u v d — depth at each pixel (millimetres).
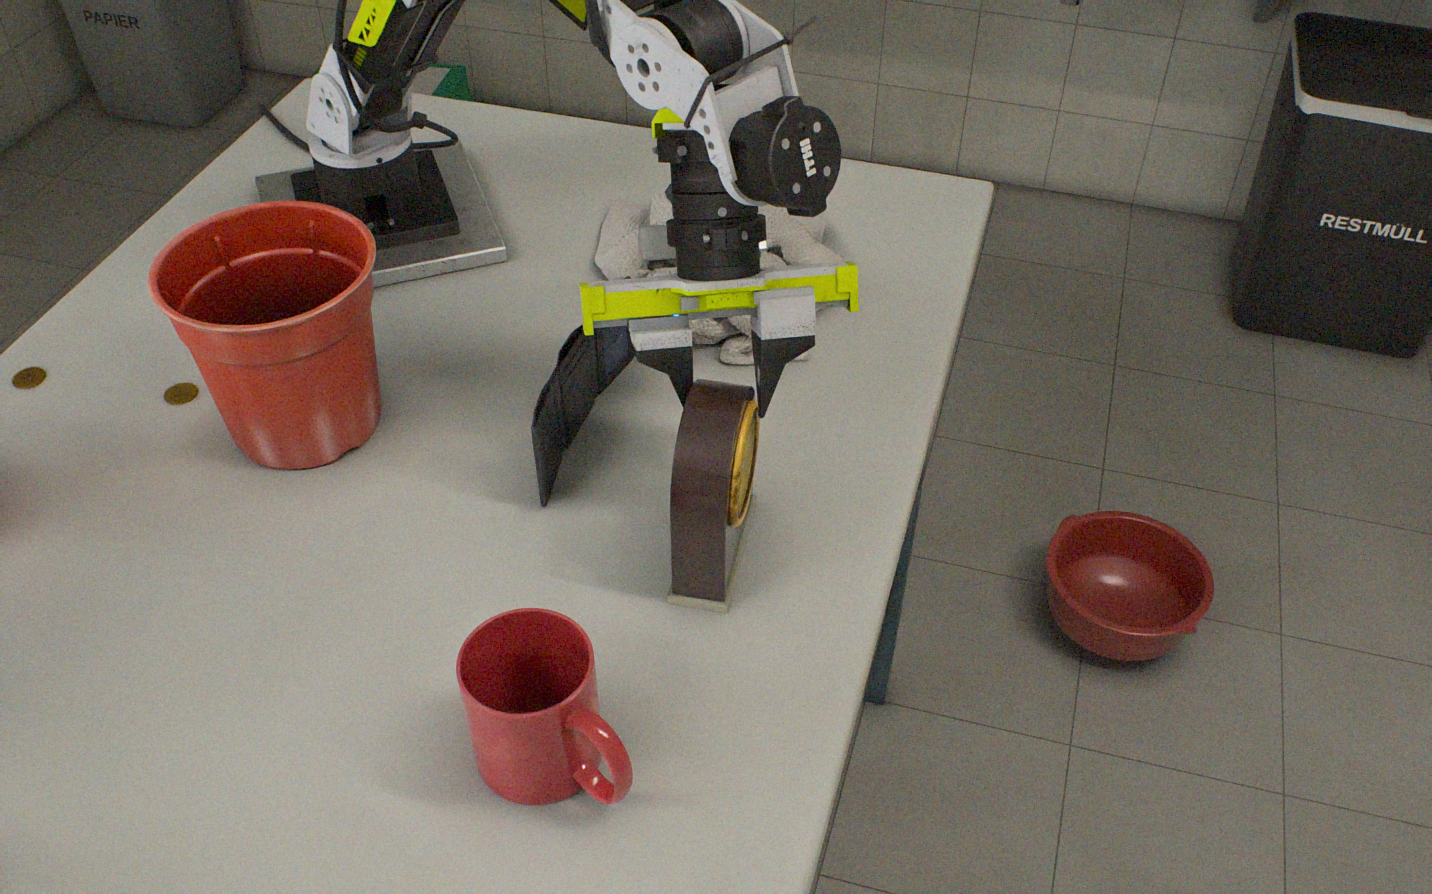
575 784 791
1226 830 1737
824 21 2789
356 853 767
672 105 787
